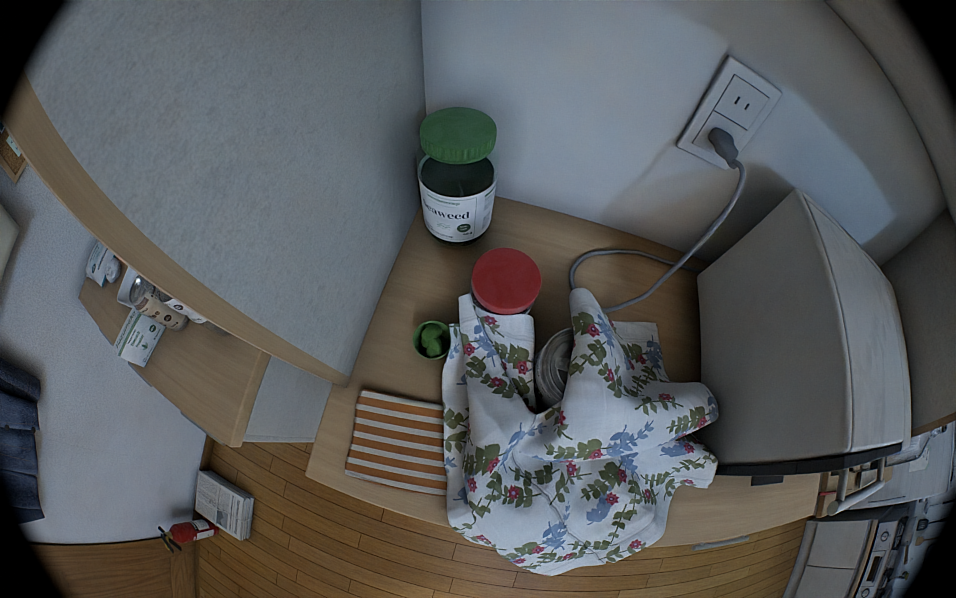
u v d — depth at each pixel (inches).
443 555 35.17
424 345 11.79
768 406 7.39
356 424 11.05
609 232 15.82
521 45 8.53
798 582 22.48
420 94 10.85
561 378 10.39
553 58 8.71
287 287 6.69
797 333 6.82
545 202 15.74
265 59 3.50
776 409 6.95
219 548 29.20
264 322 6.05
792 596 20.87
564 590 33.04
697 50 6.39
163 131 2.27
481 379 11.03
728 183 10.64
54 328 8.51
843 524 20.18
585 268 14.76
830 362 5.07
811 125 5.97
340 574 31.98
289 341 7.22
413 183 13.62
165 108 2.11
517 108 11.11
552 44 8.21
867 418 3.67
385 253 12.73
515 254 11.23
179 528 22.29
